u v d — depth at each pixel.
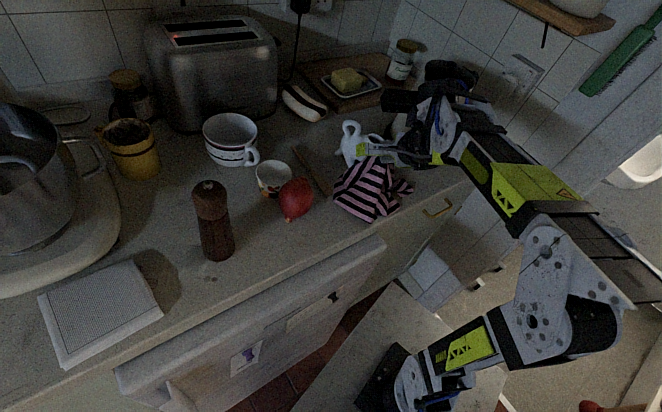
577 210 0.280
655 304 1.872
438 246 1.337
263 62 0.691
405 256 1.278
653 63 0.644
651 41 0.636
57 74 0.672
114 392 0.581
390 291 0.707
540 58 0.795
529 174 0.318
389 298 0.696
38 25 0.600
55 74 0.670
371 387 0.565
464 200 1.105
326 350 1.360
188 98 0.653
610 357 1.610
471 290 1.692
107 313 0.454
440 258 1.353
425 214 0.877
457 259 1.275
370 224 0.673
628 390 1.505
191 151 0.700
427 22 1.009
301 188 0.600
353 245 0.698
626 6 0.647
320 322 0.915
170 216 0.591
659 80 0.633
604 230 0.270
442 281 1.368
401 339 0.645
